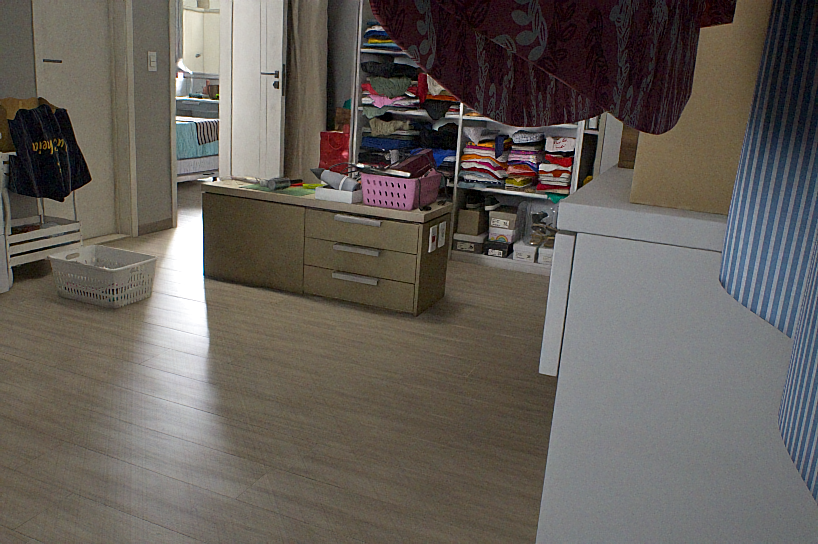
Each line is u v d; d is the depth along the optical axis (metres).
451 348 2.962
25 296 3.236
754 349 0.575
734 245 0.438
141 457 1.968
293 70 4.869
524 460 2.098
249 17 4.924
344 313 3.313
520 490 1.937
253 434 2.142
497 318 3.391
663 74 0.224
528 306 3.616
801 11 0.384
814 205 0.384
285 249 3.531
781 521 0.596
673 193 0.615
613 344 0.620
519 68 0.229
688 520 0.628
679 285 0.588
